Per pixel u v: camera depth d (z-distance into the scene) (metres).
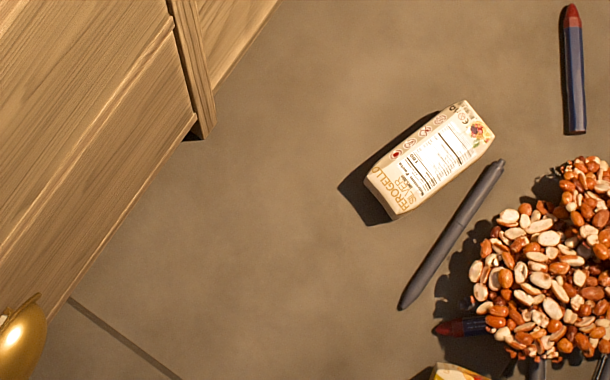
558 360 1.008
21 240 0.784
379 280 1.091
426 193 1.070
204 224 1.103
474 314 1.084
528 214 1.065
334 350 1.078
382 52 1.136
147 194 1.110
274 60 1.135
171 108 0.934
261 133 1.121
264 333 1.082
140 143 0.912
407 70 1.132
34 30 0.586
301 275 1.093
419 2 1.146
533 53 1.134
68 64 0.660
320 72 1.132
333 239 1.099
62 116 0.705
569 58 1.120
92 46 0.678
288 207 1.106
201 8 1.042
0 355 0.871
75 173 0.802
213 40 1.036
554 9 1.143
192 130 1.110
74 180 0.811
